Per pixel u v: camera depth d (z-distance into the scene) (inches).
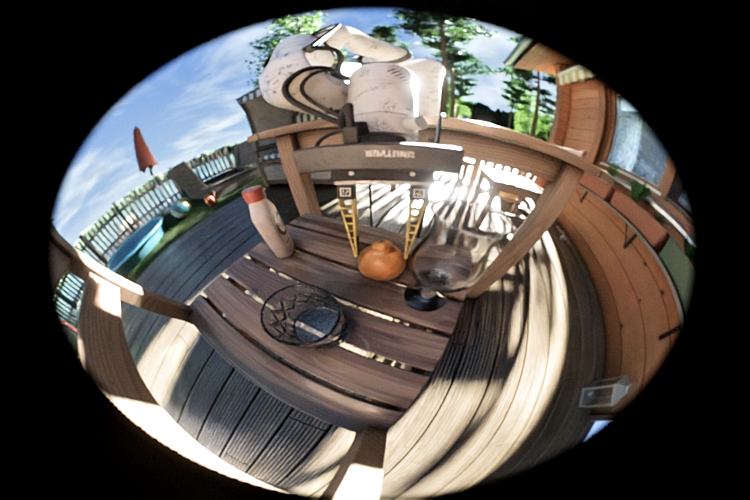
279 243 11.28
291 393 5.42
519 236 15.04
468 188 50.04
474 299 27.17
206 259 35.61
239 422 8.32
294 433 9.01
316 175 60.34
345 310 9.49
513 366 16.42
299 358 7.13
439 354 7.24
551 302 24.13
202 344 18.84
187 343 18.12
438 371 18.16
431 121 7.44
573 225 38.60
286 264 12.22
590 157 20.95
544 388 11.02
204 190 67.80
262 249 13.55
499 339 20.97
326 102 4.71
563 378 10.93
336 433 10.00
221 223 49.46
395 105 4.13
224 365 16.80
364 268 9.76
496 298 26.73
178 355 15.34
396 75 3.03
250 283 10.83
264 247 13.74
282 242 11.43
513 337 20.51
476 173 44.39
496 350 19.34
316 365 6.89
